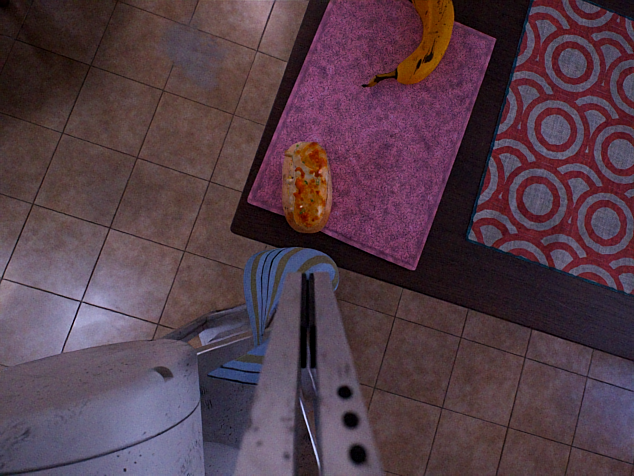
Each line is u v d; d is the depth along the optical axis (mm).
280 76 1171
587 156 394
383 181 364
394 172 366
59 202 1069
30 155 1071
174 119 1124
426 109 375
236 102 1149
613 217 391
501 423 1155
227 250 1109
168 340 253
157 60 1134
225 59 1157
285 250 253
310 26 374
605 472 1178
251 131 1146
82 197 1077
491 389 1161
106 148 1095
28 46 1095
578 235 385
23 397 152
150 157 1107
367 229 358
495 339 1176
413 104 374
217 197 1119
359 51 373
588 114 398
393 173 366
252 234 350
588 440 1181
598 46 407
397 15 380
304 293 101
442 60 382
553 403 1178
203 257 1100
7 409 138
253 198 349
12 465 123
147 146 1109
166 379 178
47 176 1071
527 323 372
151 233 1089
